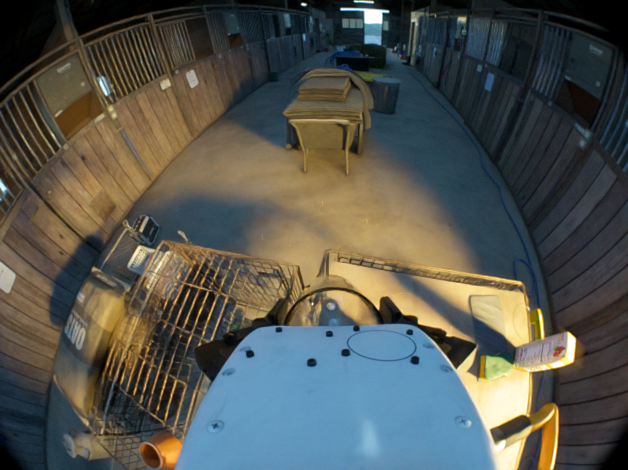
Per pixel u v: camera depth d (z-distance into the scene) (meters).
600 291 0.504
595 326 0.462
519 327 0.426
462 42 2.433
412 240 1.567
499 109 1.775
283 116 3.098
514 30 1.410
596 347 0.393
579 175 0.745
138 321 0.721
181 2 3.313
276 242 1.658
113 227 1.926
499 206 1.707
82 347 0.505
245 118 3.240
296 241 1.648
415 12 4.728
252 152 2.488
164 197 2.178
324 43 9.413
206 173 2.337
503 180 1.946
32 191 0.785
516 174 1.684
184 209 2.001
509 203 1.723
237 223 1.810
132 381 0.710
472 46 2.035
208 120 3.163
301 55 6.651
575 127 0.663
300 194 1.950
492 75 1.709
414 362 0.065
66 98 0.851
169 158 2.634
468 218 1.647
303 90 1.512
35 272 0.886
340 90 1.422
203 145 2.820
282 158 2.334
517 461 0.187
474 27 1.733
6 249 0.540
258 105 3.596
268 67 4.655
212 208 1.957
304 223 1.745
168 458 0.284
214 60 2.723
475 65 2.146
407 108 3.143
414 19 5.088
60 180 1.115
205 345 0.111
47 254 1.036
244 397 0.053
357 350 0.079
